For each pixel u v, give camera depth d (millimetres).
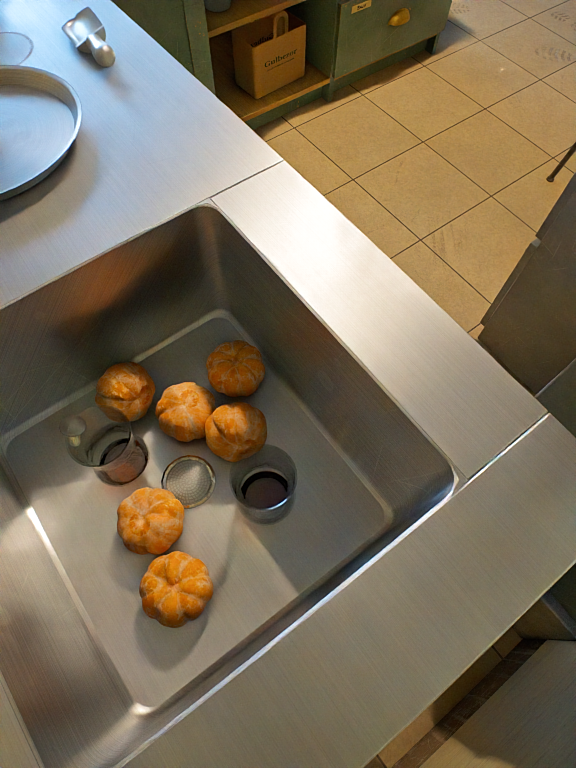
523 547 311
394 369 366
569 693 728
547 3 2189
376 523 464
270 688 276
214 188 445
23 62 531
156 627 423
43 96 498
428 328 382
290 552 452
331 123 1792
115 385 461
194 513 467
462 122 1804
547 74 1945
